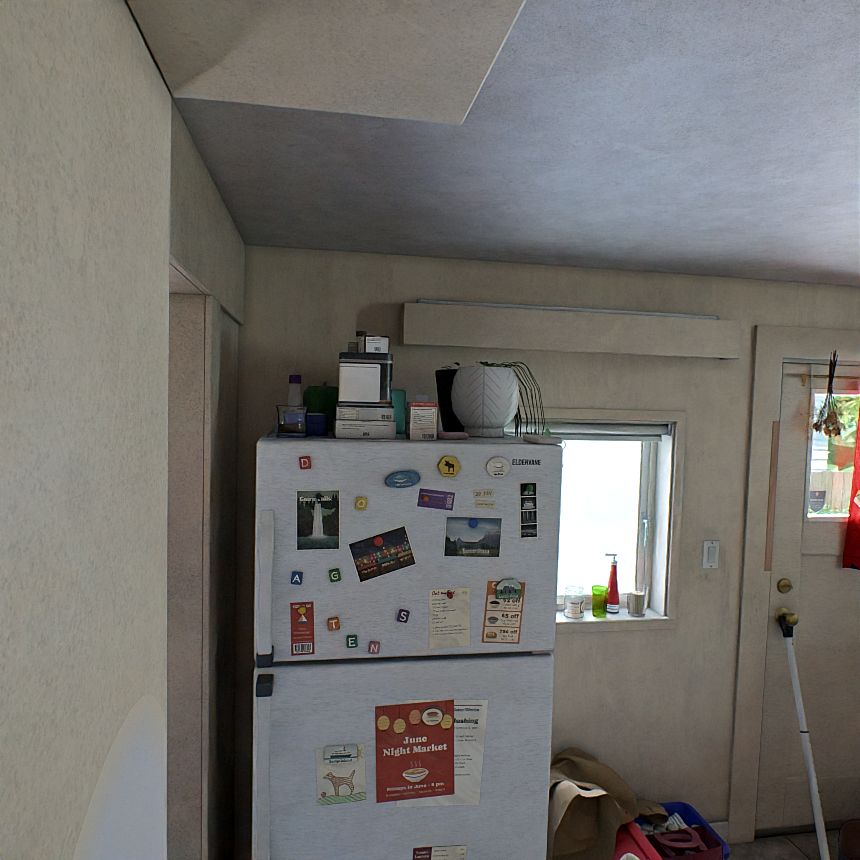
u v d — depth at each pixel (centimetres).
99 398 36.8
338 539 151.5
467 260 232.0
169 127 51.8
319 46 44.0
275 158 138.4
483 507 157.1
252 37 43.1
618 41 90.1
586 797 208.6
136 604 45.1
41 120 28.4
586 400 242.7
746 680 259.4
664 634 253.7
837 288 258.2
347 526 151.8
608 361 243.3
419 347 230.8
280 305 221.8
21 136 26.6
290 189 158.9
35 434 28.5
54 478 30.7
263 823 147.3
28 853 28.3
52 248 29.9
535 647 161.6
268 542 146.4
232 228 187.1
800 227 178.7
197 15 40.7
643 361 245.7
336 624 152.0
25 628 27.8
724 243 198.7
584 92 105.3
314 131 123.8
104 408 37.7
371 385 163.1
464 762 160.0
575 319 229.7
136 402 44.2
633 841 210.9
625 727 253.1
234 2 39.2
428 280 230.0
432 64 46.0
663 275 245.1
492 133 122.5
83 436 34.4
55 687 31.2
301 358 224.0
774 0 79.8
